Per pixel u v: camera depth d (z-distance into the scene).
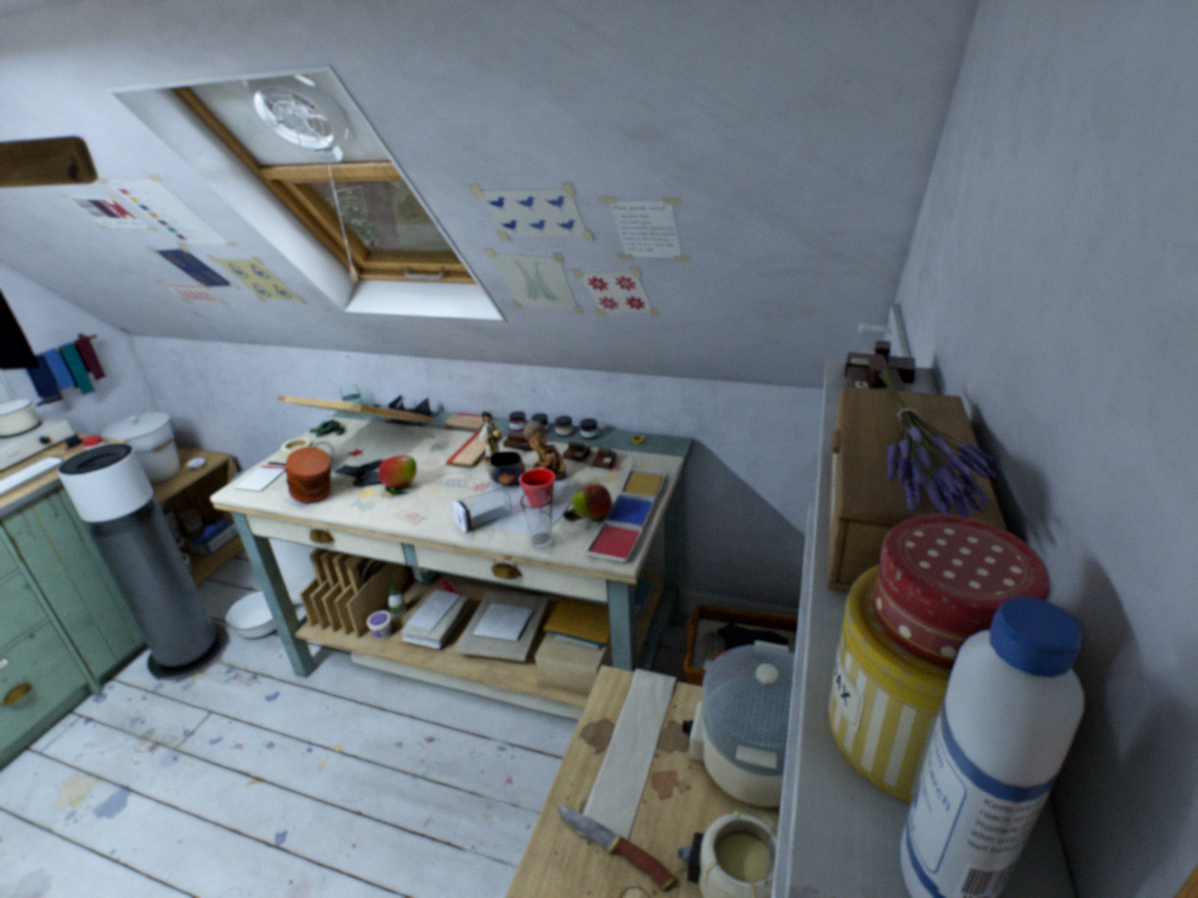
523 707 2.433
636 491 2.066
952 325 0.900
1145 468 0.348
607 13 1.083
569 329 2.153
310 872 1.936
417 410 2.575
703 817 1.248
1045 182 0.563
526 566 1.908
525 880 1.162
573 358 2.351
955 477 0.508
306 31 1.241
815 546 0.652
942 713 0.327
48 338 2.795
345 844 2.008
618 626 1.902
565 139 1.370
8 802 2.170
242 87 1.625
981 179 0.812
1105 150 0.442
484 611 2.488
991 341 0.690
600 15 1.089
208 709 2.490
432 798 2.130
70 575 2.421
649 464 2.229
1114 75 0.437
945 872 0.330
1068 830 0.385
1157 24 0.380
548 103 1.289
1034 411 0.534
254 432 3.166
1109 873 0.333
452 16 1.148
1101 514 0.394
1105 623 0.373
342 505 2.103
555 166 1.452
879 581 0.405
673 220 1.538
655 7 1.056
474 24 1.155
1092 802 0.361
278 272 2.199
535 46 1.172
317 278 2.221
